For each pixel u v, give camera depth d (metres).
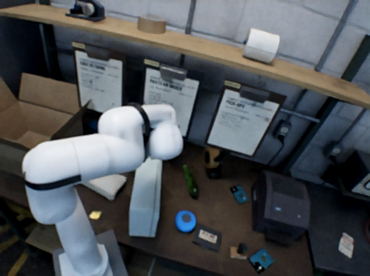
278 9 0.787
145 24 0.760
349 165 1.041
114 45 1.032
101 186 0.860
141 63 1.059
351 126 0.967
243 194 1.030
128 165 0.376
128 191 0.932
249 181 1.115
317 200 1.142
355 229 1.019
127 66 1.011
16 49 0.949
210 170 1.114
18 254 1.335
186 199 0.956
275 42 0.688
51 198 0.316
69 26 0.740
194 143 1.294
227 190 1.040
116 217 0.826
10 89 0.985
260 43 0.693
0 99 0.890
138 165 0.397
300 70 0.785
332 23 0.766
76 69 0.824
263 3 0.788
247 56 0.746
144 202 0.682
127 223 0.816
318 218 1.043
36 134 1.084
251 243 0.840
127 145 0.367
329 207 1.114
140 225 0.722
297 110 1.019
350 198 1.198
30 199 0.313
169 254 0.752
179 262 0.742
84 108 0.886
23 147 0.671
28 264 1.305
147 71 0.763
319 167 1.190
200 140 1.269
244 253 0.779
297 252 0.836
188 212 0.849
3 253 1.311
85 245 0.467
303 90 0.929
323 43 0.818
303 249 0.851
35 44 1.056
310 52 0.851
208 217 0.903
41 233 1.295
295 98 0.986
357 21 0.736
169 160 1.130
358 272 0.829
